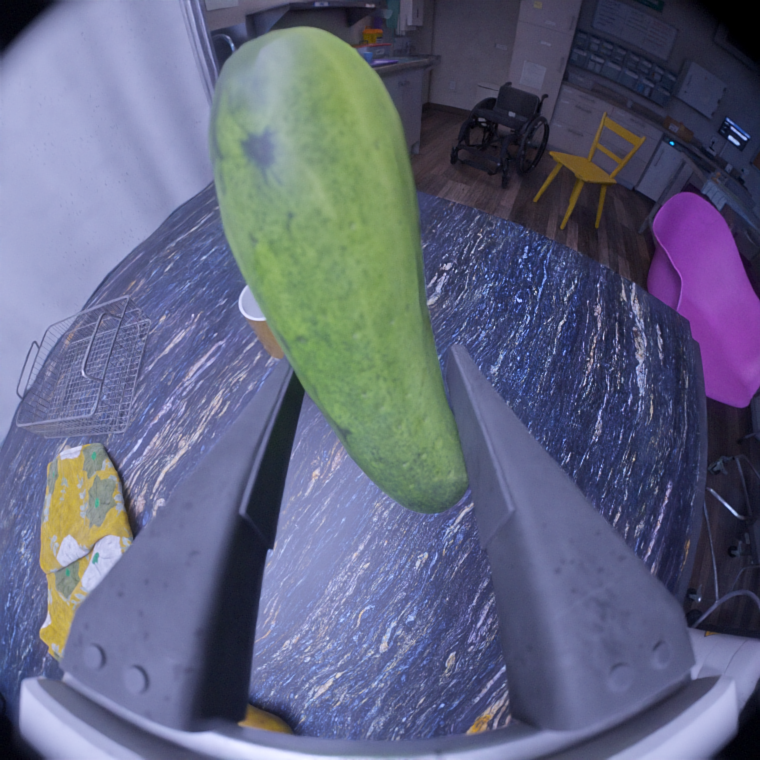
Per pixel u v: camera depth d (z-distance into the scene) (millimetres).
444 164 2165
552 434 362
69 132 259
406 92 1536
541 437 361
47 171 270
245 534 51
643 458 338
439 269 487
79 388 405
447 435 98
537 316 445
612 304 461
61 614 224
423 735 201
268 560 304
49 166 267
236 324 447
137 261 546
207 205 621
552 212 1888
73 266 438
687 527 283
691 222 785
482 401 75
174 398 394
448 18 1773
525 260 502
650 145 1700
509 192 1982
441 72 2483
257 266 53
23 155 202
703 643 113
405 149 52
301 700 225
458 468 108
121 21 167
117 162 402
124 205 481
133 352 430
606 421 366
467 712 213
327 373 70
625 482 326
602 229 1842
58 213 346
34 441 356
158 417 381
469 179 2049
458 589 288
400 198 53
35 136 200
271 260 51
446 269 487
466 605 279
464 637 261
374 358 67
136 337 442
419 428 86
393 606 282
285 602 283
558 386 392
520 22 1309
